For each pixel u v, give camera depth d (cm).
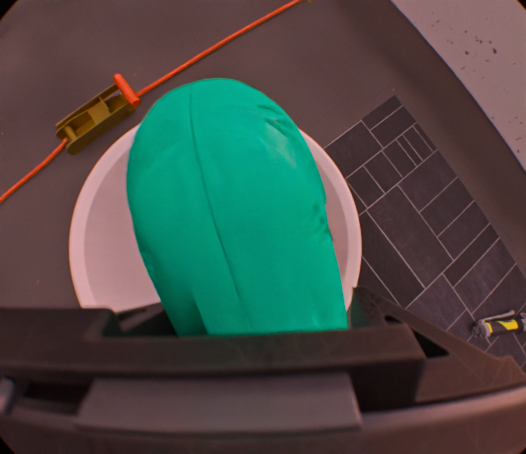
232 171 5.4
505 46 47.8
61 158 51.3
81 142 49.4
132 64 54.4
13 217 49.3
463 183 59.8
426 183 58.6
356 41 60.3
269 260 6.0
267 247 5.9
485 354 6.6
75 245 25.1
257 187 5.5
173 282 6.3
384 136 58.6
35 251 49.3
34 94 51.7
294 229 6.0
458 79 62.4
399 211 57.4
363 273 55.4
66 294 49.2
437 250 57.5
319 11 60.1
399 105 59.7
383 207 57.1
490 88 56.6
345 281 28.2
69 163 51.4
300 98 57.5
